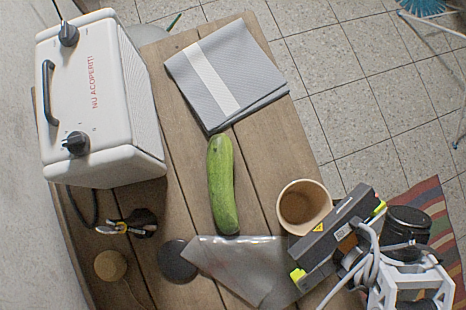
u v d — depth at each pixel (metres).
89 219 0.588
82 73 0.398
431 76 1.491
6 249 0.384
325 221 0.387
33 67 0.651
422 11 1.548
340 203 0.395
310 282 0.422
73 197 0.594
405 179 1.412
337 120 1.455
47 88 0.369
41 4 0.764
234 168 0.603
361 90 1.477
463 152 1.430
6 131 0.483
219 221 0.554
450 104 1.469
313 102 1.467
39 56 0.403
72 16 1.037
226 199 0.556
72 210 0.591
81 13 1.164
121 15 1.542
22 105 0.564
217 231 0.586
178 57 0.617
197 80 0.620
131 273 0.573
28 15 0.668
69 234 0.566
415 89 1.479
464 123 1.453
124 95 0.402
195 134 0.612
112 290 0.567
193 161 0.605
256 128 0.613
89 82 0.396
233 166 0.603
